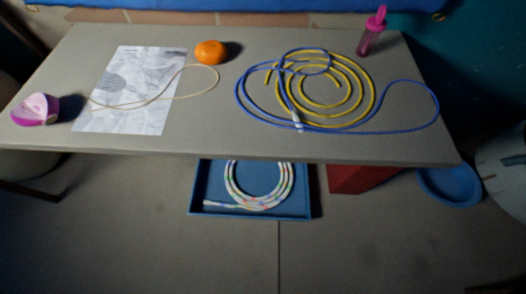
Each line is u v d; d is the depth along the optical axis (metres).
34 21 0.745
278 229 0.852
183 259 0.797
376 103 0.544
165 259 0.797
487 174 0.884
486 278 0.752
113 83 0.585
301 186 0.939
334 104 0.538
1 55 0.892
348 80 0.581
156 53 0.649
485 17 0.653
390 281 0.756
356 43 0.669
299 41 0.676
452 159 0.461
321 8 0.606
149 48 0.662
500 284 0.738
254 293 0.742
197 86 0.579
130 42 0.678
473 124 1.103
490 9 0.633
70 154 1.028
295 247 0.815
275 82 0.585
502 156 0.838
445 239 0.825
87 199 0.915
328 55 0.627
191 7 0.619
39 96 0.502
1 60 0.917
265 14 0.681
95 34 0.700
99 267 0.784
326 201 0.905
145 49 0.659
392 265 0.782
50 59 0.637
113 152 0.499
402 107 0.536
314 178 0.959
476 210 0.881
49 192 0.932
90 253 0.808
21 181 0.958
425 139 0.487
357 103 0.538
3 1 0.688
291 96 0.552
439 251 0.804
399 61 0.625
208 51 0.592
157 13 0.696
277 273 0.772
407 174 0.965
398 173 0.968
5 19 0.703
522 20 0.656
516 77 0.852
